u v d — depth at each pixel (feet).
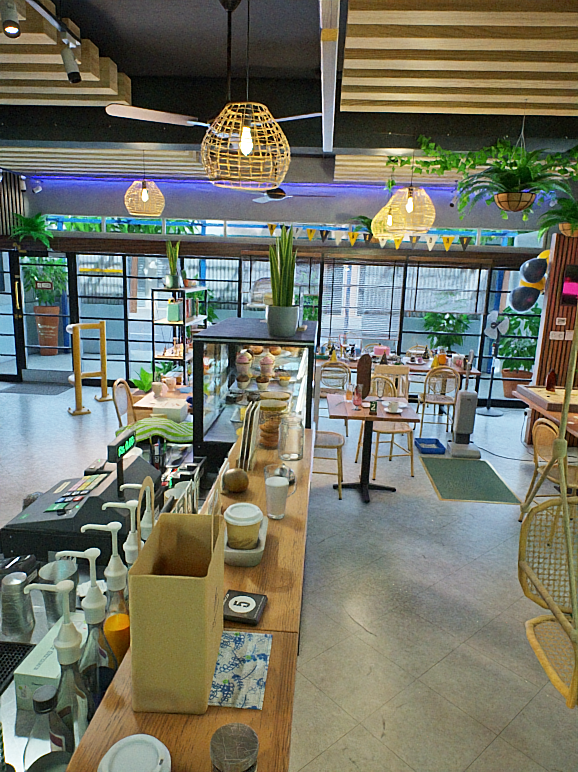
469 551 12.041
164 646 2.695
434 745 7.052
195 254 24.714
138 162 20.360
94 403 23.350
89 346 35.880
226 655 3.205
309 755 6.839
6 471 15.560
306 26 10.851
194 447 8.131
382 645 8.905
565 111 12.191
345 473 16.390
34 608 4.872
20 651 4.307
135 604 2.643
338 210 24.034
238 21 10.743
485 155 13.800
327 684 8.022
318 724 7.311
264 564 4.208
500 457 18.367
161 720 2.735
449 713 7.576
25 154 19.612
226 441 8.153
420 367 20.951
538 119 13.649
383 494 14.950
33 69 10.917
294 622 3.532
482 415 23.795
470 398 18.254
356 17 8.040
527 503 7.094
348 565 11.283
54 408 22.329
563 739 7.218
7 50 10.001
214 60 12.836
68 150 18.638
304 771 6.618
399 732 7.232
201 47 12.097
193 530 3.294
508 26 8.544
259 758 2.544
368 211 23.955
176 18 10.714
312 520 13.243
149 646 2.697
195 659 2.706
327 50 2.781
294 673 3.091
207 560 3.336
